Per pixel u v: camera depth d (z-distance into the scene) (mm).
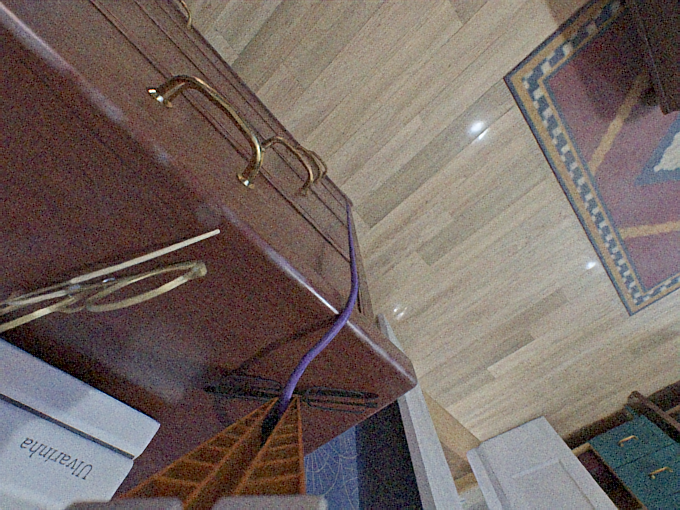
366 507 688
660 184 1124
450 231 1180
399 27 882
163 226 135
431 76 941
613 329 1443
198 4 840
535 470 1527
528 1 867
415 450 695
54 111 113
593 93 977
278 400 146
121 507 55
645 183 1120
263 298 154
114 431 160
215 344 166
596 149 1057
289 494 71
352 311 178
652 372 1590
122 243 137
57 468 134
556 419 1734
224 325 160
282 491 70
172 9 716
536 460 1550
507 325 1405
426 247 1207
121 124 116
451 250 1217
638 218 1182
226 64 814
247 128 220
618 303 1374
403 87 951
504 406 1664
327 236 349
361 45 897
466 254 1228
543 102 983
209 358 170
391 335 1232
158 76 250
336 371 179
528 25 892
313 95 951
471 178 1090
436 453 930
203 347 167
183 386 179
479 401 1637
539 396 1638
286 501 57
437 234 1183
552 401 1662
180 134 200
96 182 125
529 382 1585
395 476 867
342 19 868
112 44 214
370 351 173
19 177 123
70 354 165
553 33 900
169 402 185
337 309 162
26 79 108
